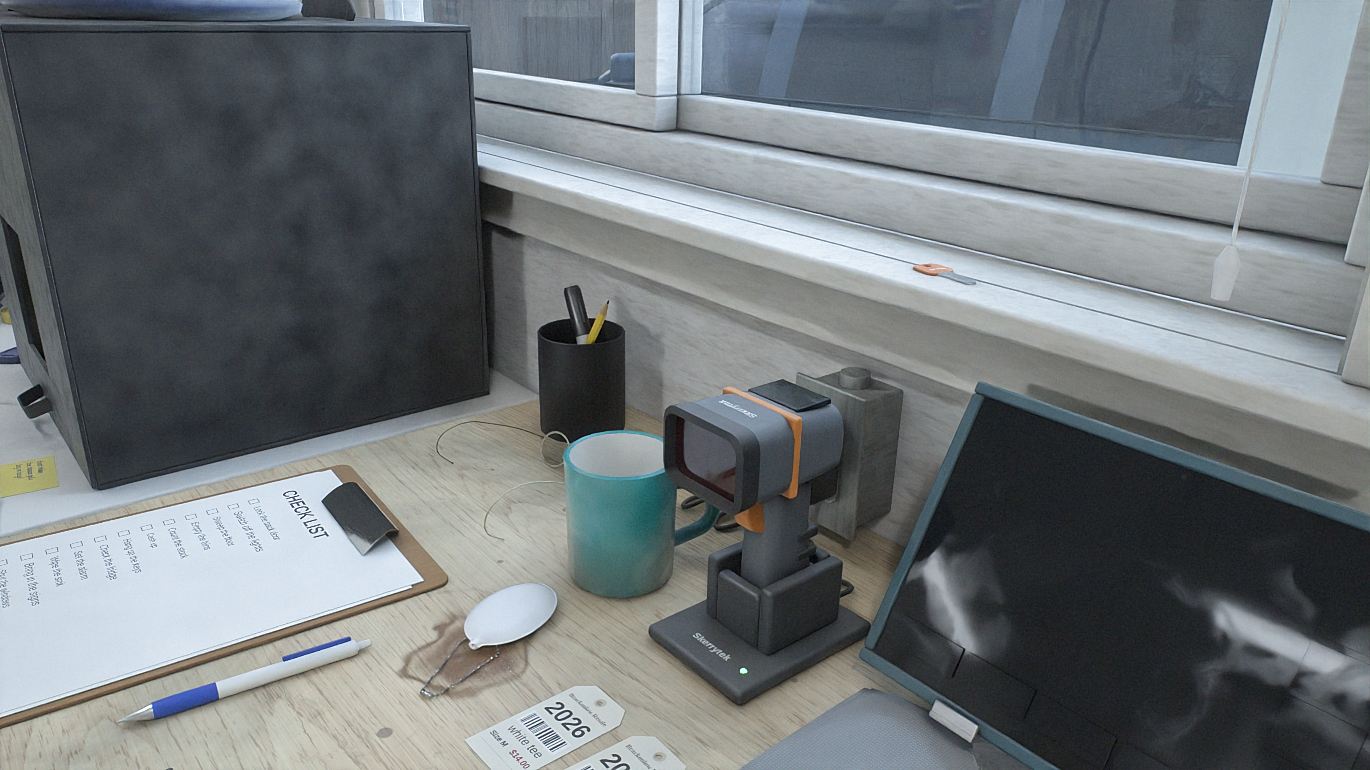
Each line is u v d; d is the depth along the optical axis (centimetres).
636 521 66.9
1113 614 50.4
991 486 56.6
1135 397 58.9
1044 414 55.5
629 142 104.5
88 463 89.3
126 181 84.7
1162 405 57.7
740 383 88.8
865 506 75.3
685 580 71.8
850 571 73.5
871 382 75.3
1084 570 51.9
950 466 58.5
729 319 88.1
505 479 86.1
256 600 67.4
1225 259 54.2
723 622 64.4
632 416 99.6
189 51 84.9
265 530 76.1
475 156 104.7
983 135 77.8
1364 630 43.2
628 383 102.6
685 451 58.9
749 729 57.3
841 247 75.1
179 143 86.4
